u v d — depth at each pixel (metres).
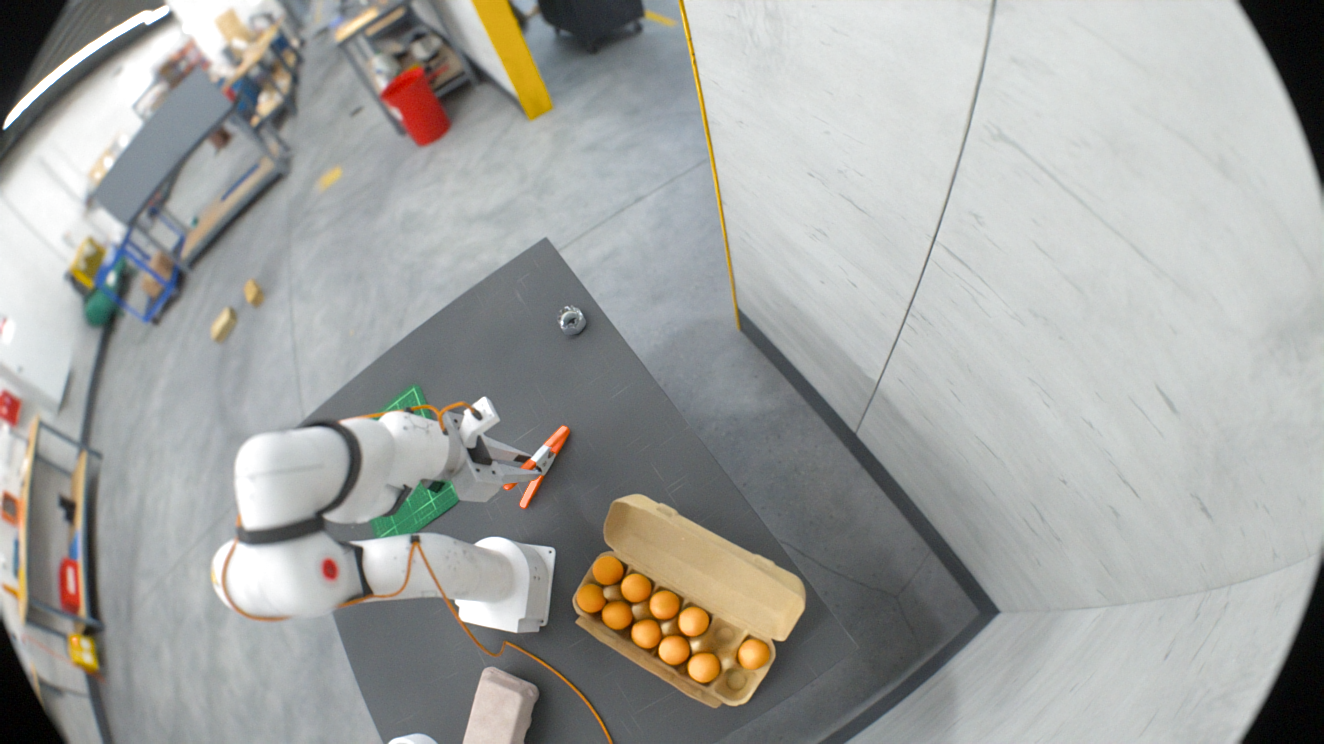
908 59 0.430
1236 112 0.132
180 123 2.294
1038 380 0.540
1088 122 0.284
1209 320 0.250
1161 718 0.229
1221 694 0.159
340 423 0.420
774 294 1.230
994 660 0.766
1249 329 0.203
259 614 0.326
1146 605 0.438
